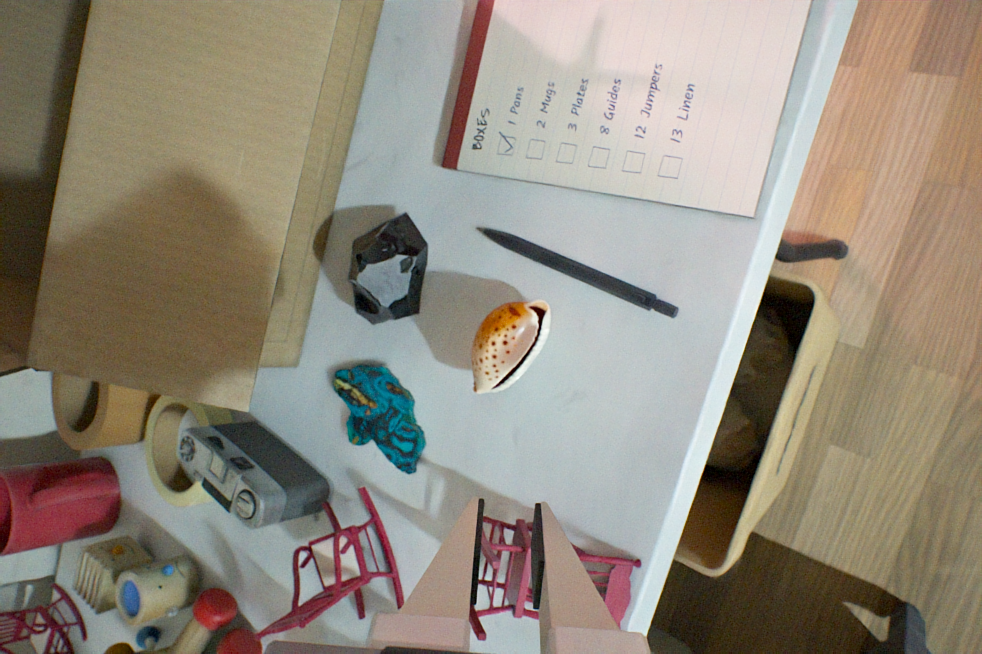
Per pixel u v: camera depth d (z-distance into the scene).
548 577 0.191
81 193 0.358
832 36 0.341
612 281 0.384
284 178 0.372
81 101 0.351
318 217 0.506
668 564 0.405
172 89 0.357
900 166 0.951
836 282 0.991
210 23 0.354
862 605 0.957
